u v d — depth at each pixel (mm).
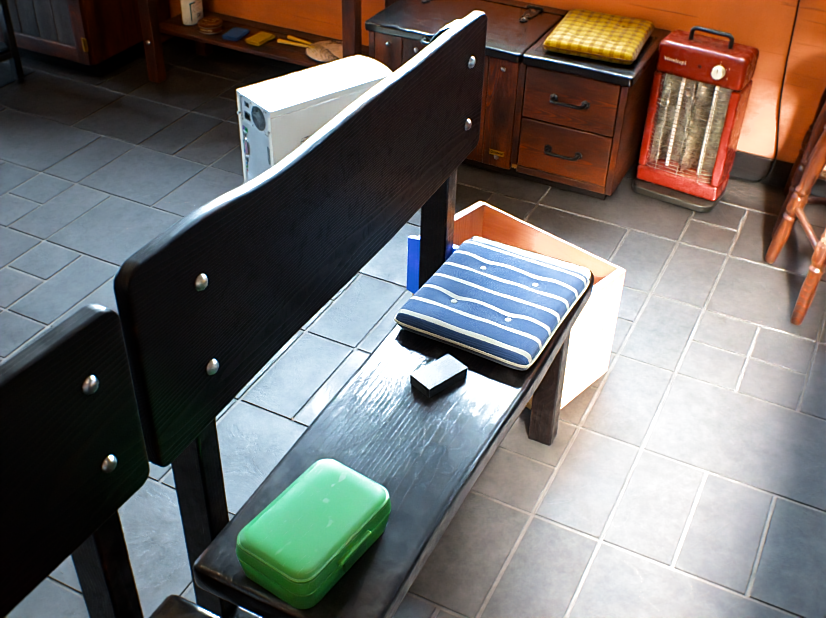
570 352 2221
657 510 2073
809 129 2983
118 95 3646
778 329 2588
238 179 3160
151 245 1118
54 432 1037
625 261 2831
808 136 2988
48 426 1026
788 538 2020
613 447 2221
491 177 3209
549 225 2978
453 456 1564
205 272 1213
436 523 1457
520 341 1735
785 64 2969
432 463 1551
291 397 2331
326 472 1429
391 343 1791
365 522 1363
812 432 2275
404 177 1688
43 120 3468
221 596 1386
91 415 1084
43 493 1051
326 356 2457
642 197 3128
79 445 1082
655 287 2735
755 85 3071
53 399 1020
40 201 3025
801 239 2948
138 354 1138
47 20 3653
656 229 2974
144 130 3422
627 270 2794
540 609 1867
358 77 2948
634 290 2716
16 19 3727
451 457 1562
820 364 2475
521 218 3007
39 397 1000
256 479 2119
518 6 3220
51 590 1875
